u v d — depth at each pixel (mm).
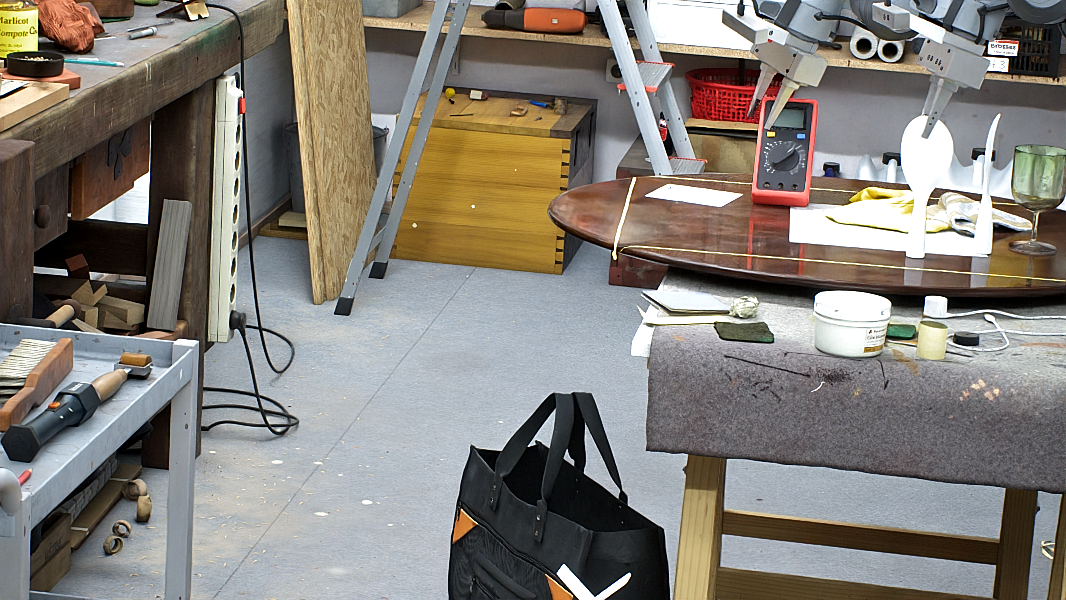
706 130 7097
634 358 6482
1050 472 3587
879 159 7591
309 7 6686
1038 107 7489
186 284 5347
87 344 3305
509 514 4268
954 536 4729
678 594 3787
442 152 7223
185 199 5306
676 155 7288
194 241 5344
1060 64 7241
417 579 4925
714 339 3684
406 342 6496
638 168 7089
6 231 4002
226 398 5954
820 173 7626
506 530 4274
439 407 5987
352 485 5423
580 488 4379
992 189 7067
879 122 7567
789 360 3630
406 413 5927
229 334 5517
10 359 3150
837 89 7564
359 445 5683
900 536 4740
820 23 4321
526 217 7229
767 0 4331
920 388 3598
